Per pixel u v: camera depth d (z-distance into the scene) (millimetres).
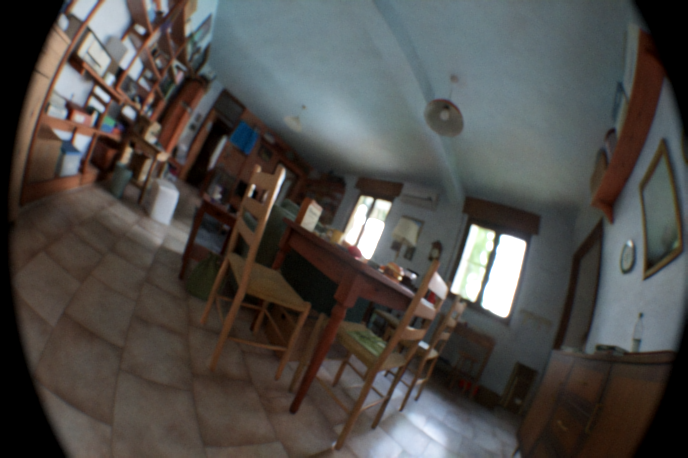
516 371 1812
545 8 462
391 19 1336
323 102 3378
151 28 578
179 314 794
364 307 2305
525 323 2000
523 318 2060
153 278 818
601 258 814
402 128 2968
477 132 2111
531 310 2011
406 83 1852
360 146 4196
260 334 1244
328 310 1896
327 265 953
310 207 1287
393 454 709
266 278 950
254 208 787
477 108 1815
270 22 1966
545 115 1204
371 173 5121
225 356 813
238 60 3022
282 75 3084
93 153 674
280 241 1288
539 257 2158
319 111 3716
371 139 3735
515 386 1700
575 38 414
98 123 521
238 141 4802
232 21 2023
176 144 3838
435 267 709
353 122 3524
